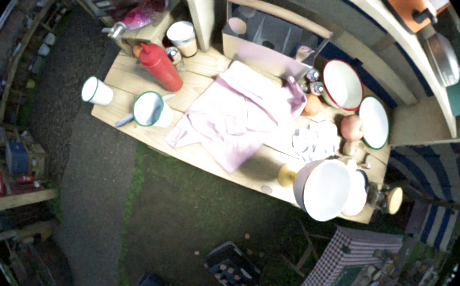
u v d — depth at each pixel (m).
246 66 0.427
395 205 0.276
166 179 1.274
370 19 0.223
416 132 0.278
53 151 1.285
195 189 1.270
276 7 0.248
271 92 0.425
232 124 0.410
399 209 1.052
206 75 0.437
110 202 1.260
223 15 0.404
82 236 1.229
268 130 0.416
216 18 0.371
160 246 1.240
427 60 0.095
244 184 0.422
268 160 0.425
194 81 0.437
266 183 0.422
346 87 0.423
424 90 0.228
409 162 0.795
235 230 1.251
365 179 0.383
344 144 0.414
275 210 1.260
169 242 1.243
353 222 1.238
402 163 0.907
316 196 0.303
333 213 0.234
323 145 0.418
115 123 0.415
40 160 1.156
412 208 0.843
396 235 1.210
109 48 1.347
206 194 1.268
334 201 0.260
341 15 0.282
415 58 0.105
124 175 1.275
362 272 0.495
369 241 0.521
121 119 0.419
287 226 1.251
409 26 0.082
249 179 0.423
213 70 0.438
